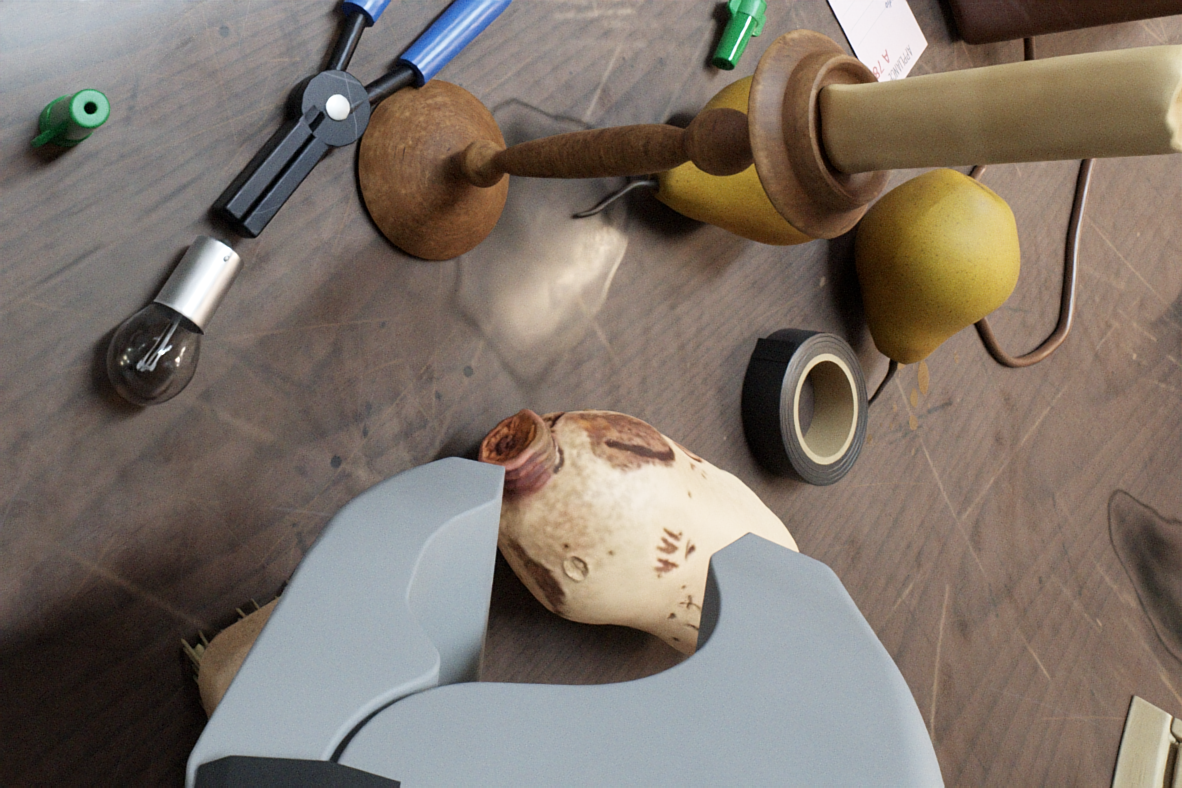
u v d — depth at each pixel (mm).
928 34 445
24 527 213
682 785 93
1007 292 341
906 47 431
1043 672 412
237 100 255
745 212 300
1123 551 460
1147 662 447
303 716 98
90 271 229
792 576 144
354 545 133
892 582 375
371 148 268
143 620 224
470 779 91
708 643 116
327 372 258
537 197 305
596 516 234
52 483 218
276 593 242
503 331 291
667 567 234
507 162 243
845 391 352
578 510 234
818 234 162
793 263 368
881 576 372
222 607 234
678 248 335
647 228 329
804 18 393
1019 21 424
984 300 337
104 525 223
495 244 292
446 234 273
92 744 214
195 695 228
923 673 375
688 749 98
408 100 275
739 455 338
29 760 207
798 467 328
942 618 387
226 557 237
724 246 348
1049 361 463
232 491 240
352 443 259
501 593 277
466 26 282
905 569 381
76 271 227
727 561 144
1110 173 526
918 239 342
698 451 327
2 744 205
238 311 247
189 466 235
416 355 273
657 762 96
